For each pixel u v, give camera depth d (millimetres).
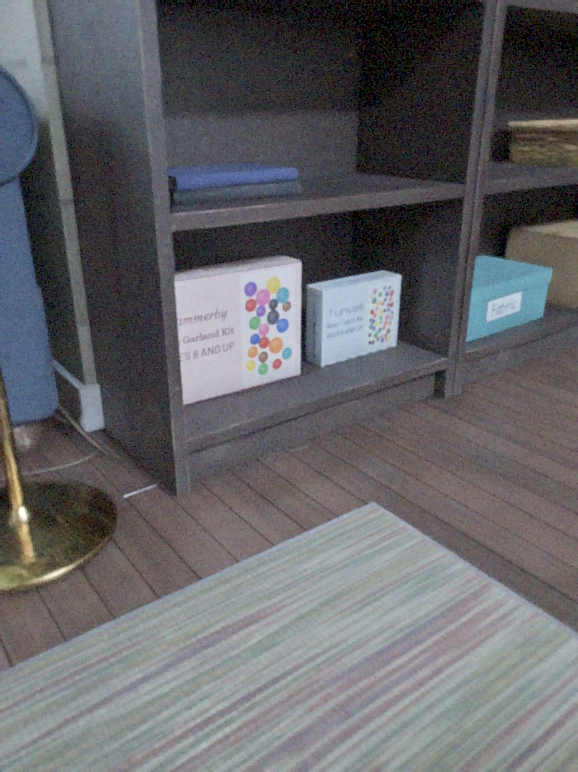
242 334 1099
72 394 1201
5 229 949
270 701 644
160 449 1003
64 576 826
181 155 1133
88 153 955
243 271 1060
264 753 593
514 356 1481
